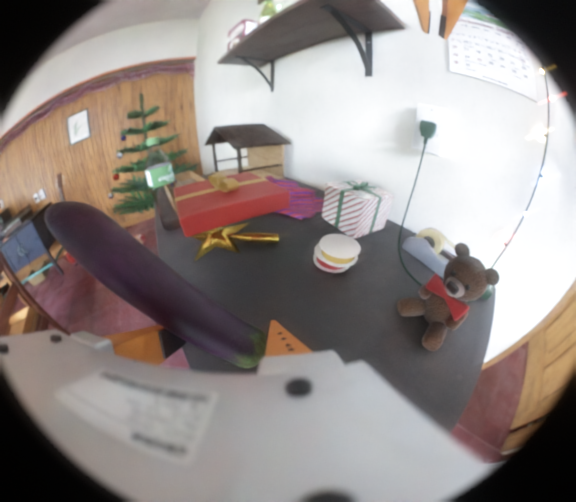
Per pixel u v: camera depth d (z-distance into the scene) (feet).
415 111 0.991
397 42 0.681
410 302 0.722
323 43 1.148
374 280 0.977
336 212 1.387
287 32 0.954
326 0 0.403
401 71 0.858
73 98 1.890
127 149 3.163
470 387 0.378
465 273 0.483
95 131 3.420
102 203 4.966
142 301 0.285
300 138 2.150
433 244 1.016
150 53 2.697
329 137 1.802
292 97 1.908
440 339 0.546
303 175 2.407
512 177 0.590
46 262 3.581
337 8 0.488
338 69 1.257
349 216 1.273
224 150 4.374
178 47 3.127
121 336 0.220
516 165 0.527
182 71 4.048
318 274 1.021
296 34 0.994
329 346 0.672
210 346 0.310
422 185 1.246
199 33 2.947
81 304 2.836
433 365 0.531
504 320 0.805
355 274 1.019
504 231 0.762
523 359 1.339
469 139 0.763
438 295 0.603
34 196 2.350
